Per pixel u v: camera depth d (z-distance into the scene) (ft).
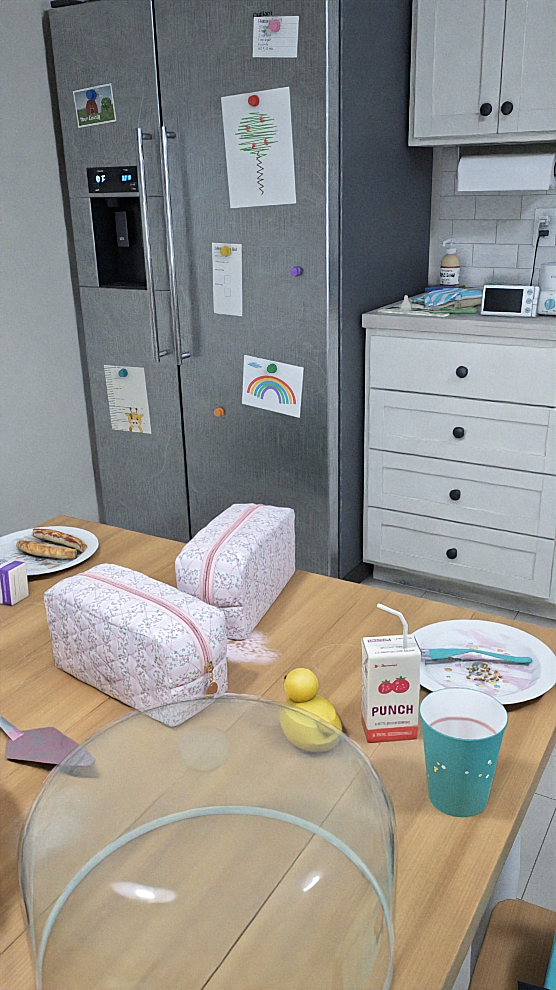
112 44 7.618
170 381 8.577
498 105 7.595
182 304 8.178
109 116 7.888
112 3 7.479
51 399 8.971
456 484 8.045
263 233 7.466
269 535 3.535
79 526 4.583
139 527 9.517
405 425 8.115
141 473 9.220
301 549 8.427
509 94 7.517
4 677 3.196
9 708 3.006
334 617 3.563
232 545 3.361
